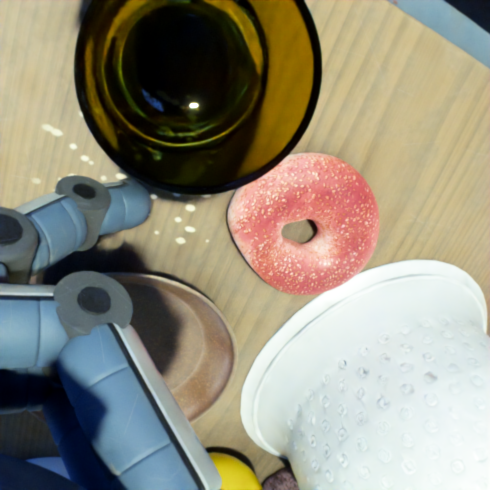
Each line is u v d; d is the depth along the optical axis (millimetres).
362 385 239
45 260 107
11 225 97
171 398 76
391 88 216
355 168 236
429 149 240
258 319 277
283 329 284
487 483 180
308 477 246
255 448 356
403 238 271
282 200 210
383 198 251
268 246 224
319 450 240
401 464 198
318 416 252
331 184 209
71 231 114
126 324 82
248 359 294
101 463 67
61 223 111
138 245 230
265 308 274
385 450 205
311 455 247
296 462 268
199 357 277
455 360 227
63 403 87
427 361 230
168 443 67
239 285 259
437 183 255
